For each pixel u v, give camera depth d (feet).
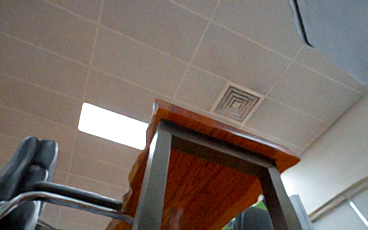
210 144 2.354
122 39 9.415
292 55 9.732
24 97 11.139
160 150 1.983
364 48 0.862
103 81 10.564
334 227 10.327
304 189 12.116
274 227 2.086
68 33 9.300
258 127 12.059
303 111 11.423
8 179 2.797
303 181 12.365
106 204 2.865
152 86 10.682
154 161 1.860
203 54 9.739
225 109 11.409
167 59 9.889
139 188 2.990
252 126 12.024
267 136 12.423
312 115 11.561
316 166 11.918
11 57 9.967
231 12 8.758
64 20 9.009
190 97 11.008
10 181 2.795
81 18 8.952
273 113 11.514
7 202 2.604
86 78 10.488
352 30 0.884
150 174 1.746
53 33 9.313
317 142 12.411
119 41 9.466
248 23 8.987
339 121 11.582
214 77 10.365
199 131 2.399
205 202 3.157
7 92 10.993
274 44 9.464
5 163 13.884
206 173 2.802
